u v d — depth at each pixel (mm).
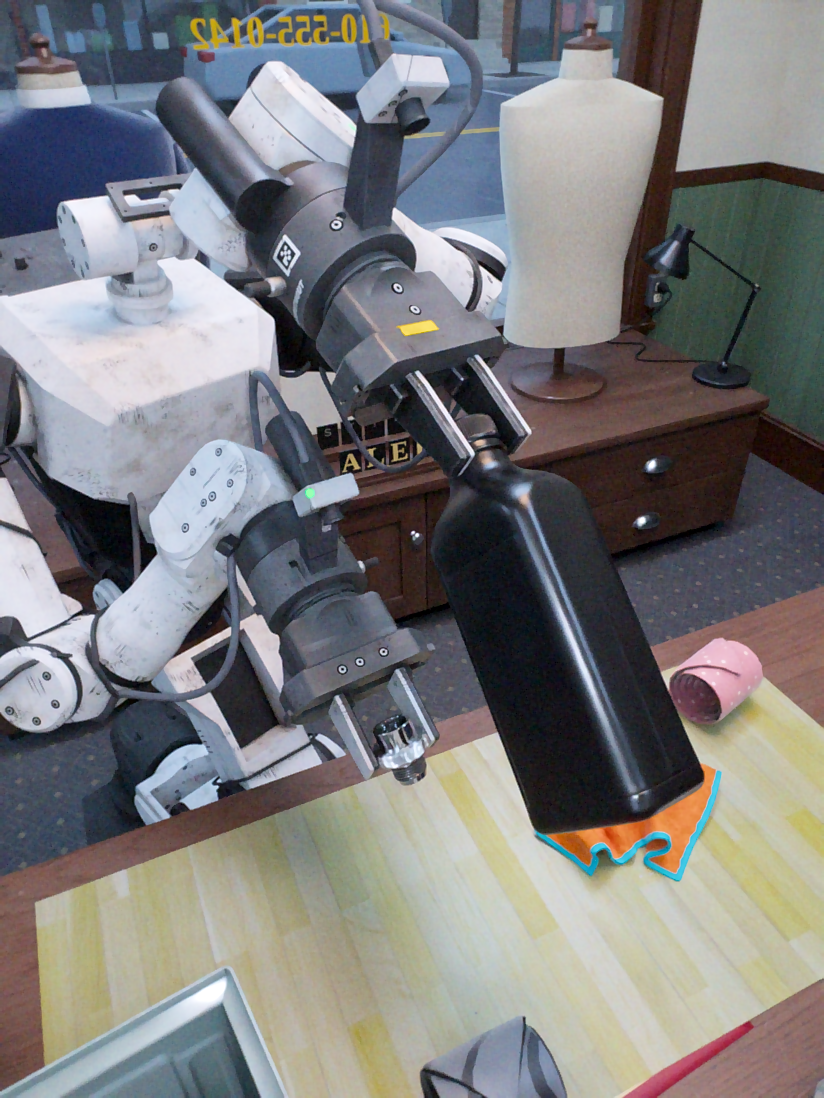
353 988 615
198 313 805
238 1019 419
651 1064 568
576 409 2258
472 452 447
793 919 655
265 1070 398
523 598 418
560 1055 574
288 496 644
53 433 744
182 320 792
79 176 1580
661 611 2300
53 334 742
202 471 636
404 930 652
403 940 645
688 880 685
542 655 413
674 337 2934
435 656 2159
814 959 628
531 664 421
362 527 1949
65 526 1073
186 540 635
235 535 653
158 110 485
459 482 461
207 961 633
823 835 719
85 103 1585
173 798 1447
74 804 1781
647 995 607
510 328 2243
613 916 659
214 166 464
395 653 597
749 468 2971
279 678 1077
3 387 712
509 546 420
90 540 903
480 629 450
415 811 746
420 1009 601
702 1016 594
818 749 799
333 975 623
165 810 1446
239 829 733
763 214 2756
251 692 1105
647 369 2485
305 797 762
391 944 642
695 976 618
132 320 773
